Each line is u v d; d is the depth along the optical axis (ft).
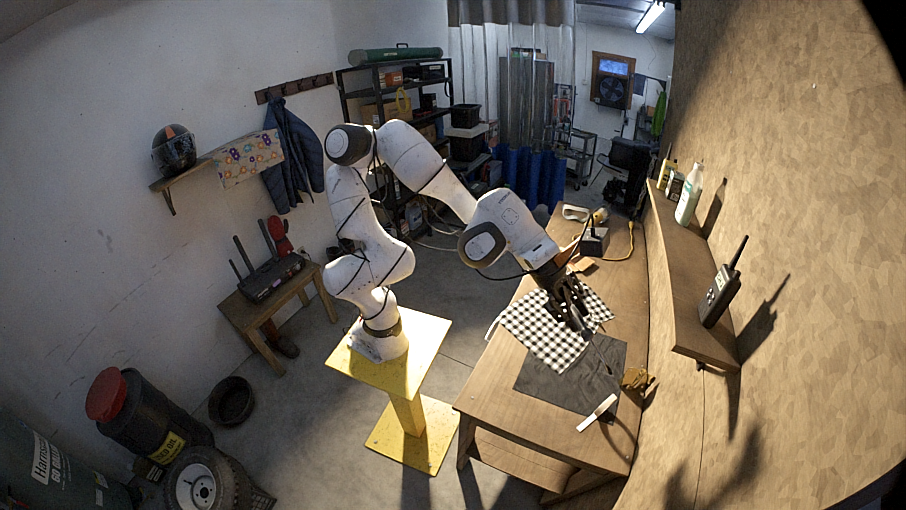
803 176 0.540
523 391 2.633
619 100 13.824
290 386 6.078
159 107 3.268
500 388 2.697
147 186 3.634
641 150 8.293
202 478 3.232
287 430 5.240
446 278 8.433
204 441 4.563
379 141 2.052
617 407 2.301
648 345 2.787
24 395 1.564
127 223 3.476
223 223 5.317
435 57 7.937
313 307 8.004
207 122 4.221
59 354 2.437
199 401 5.596
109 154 2.779
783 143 0.680
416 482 4.387
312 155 6.045
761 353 0.802
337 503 4.103
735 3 0.675
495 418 2.465
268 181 5.429
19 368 1.550
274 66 4.873
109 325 3.449
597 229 1.597
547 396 2.550
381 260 2.430
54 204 2.083
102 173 2.775
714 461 0.841
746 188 1.185
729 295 1.029
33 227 1.780
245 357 6.693
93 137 2.393
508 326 3.268
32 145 1.371
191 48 3.218
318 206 7.512
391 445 4.937
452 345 6.657
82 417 2.791
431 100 8.334
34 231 1.812
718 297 1.096
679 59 2.554
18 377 1.498
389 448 4.892
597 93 14.414
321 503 4.090
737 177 1.318
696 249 1.766
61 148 1.912
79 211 2.564
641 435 1.980
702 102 1.942
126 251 3.579
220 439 4.967
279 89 5.194
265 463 4.644
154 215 3.926
